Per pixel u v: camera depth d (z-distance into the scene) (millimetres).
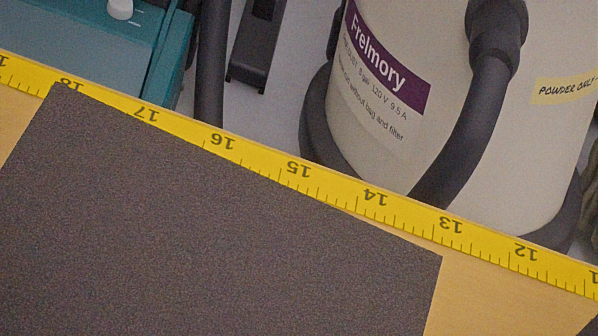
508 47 1707
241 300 424
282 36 2342
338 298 435
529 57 1806
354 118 1935
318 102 2033
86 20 2032
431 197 1704
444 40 1813
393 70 1865
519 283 504
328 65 2102
